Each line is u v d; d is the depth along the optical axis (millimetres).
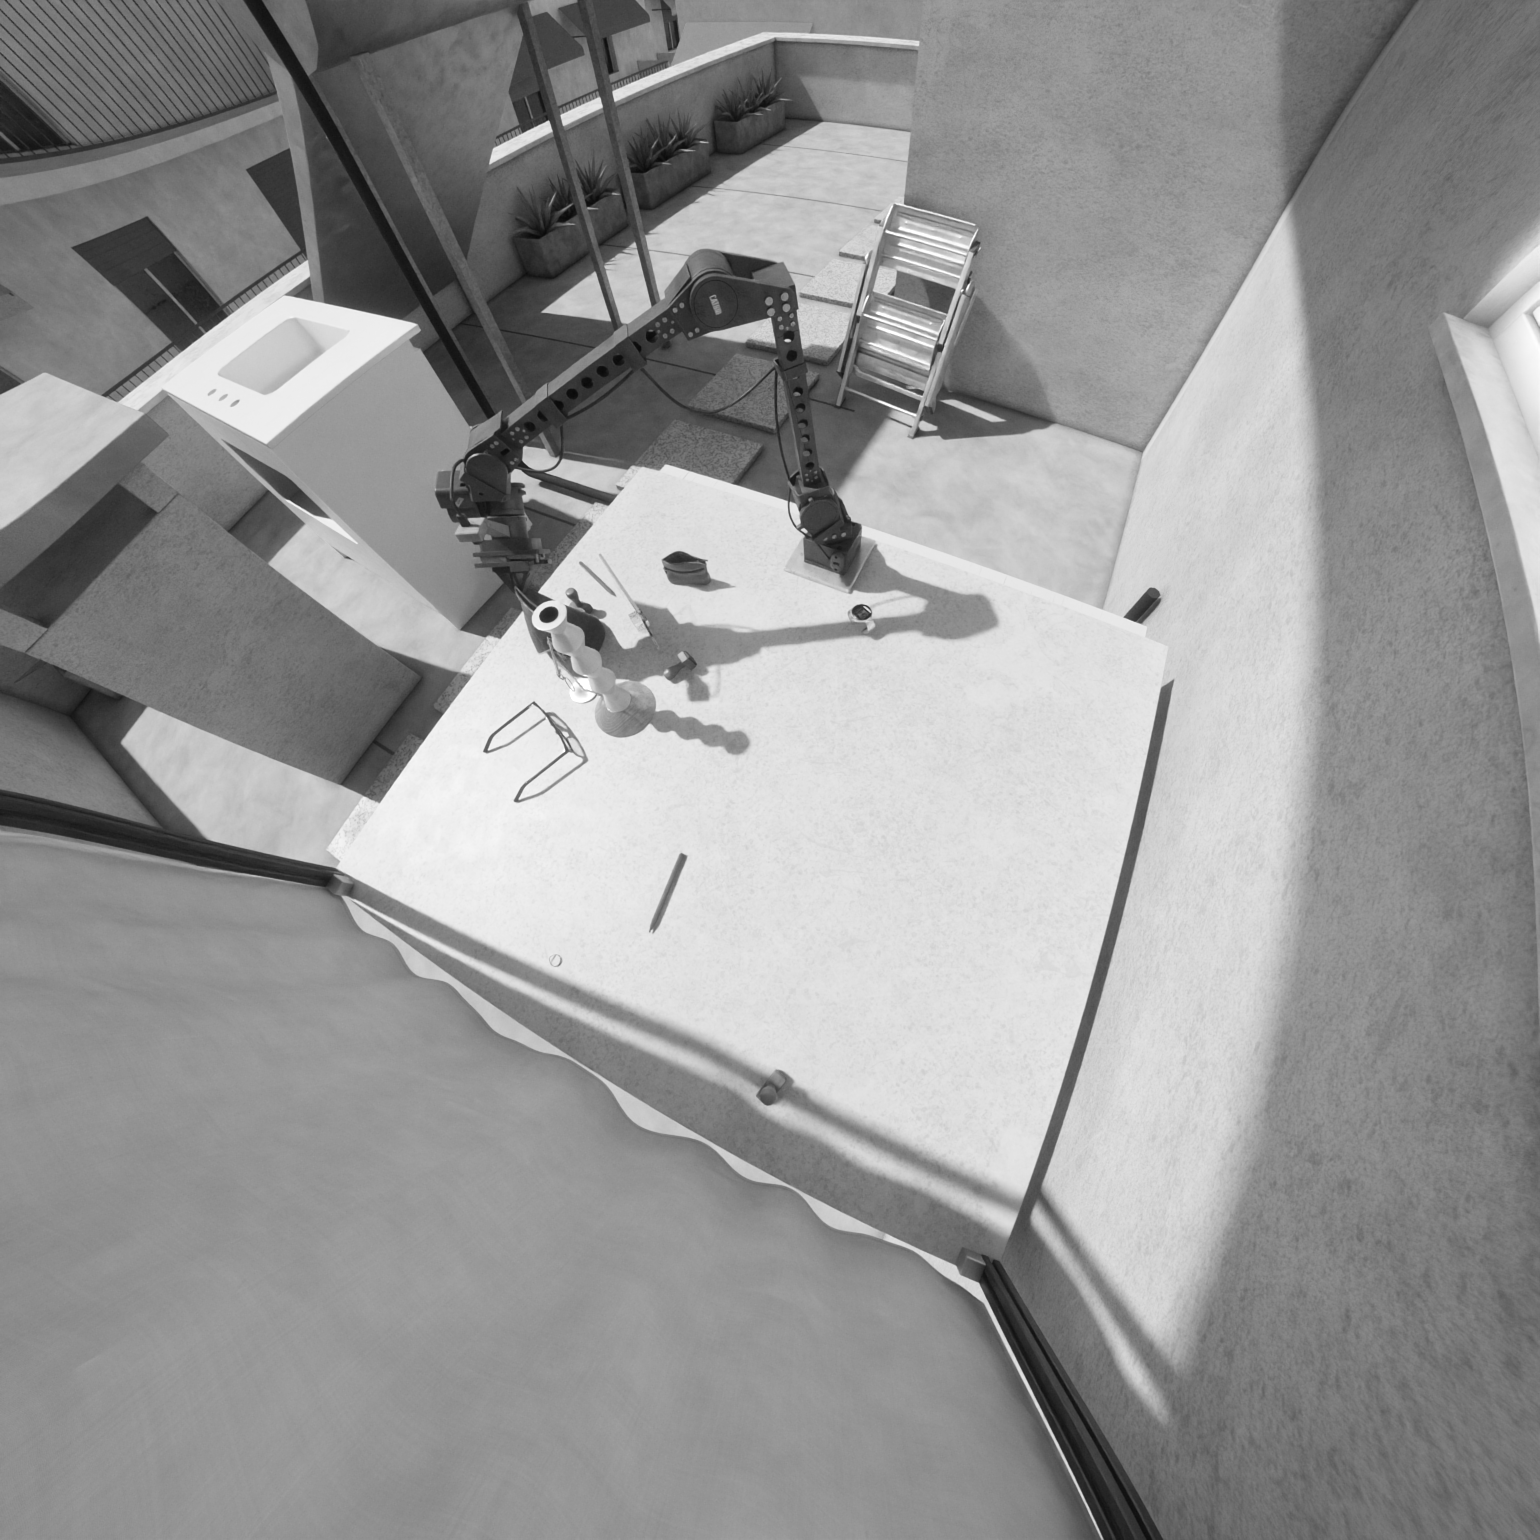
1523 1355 205
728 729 929
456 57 1420
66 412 848
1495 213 503
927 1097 696
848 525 964
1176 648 1101
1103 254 1664
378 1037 542
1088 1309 486
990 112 1440
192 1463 160
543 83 1646
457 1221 347
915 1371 391
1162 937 724
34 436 817
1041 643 983
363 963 693
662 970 773
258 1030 415
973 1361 435
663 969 774
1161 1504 302
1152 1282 432
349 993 576
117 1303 179
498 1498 181
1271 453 960
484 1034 711
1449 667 418
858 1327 441
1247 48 1063
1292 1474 253
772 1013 746
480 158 1992
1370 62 1000
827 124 4223
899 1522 246
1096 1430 328
